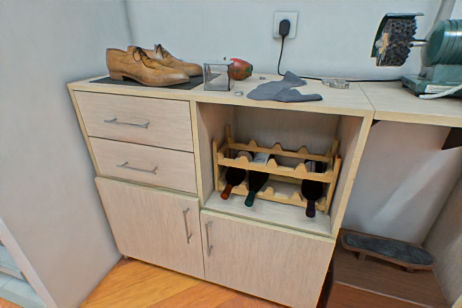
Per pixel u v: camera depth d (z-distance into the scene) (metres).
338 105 0.574
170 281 1.111
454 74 0.611
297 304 0.929
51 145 0.797
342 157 0.754
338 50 0.850
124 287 1.086
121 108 0.770
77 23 0.820
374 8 0.766
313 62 0.893
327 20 0.820
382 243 0.888
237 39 0.938
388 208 1.073
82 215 0.958
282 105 0.604
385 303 0.824
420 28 0.755
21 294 1.058
